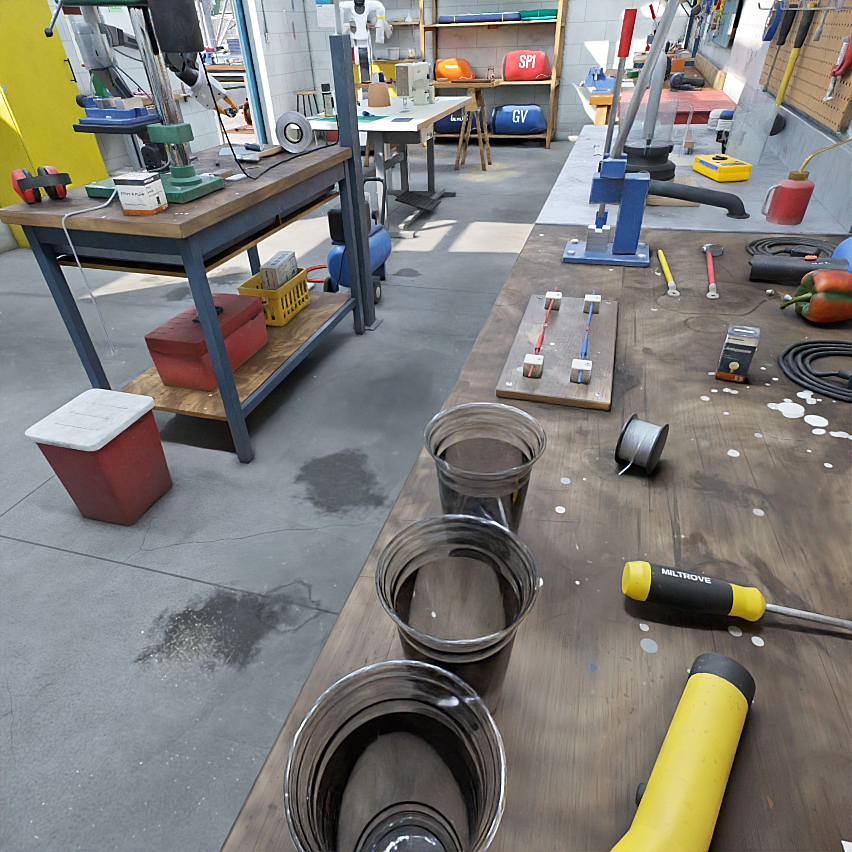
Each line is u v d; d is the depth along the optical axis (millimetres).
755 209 1372
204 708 1343
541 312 908
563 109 7211
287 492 1954
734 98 2824
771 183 1564
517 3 6773
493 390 742
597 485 584
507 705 400
